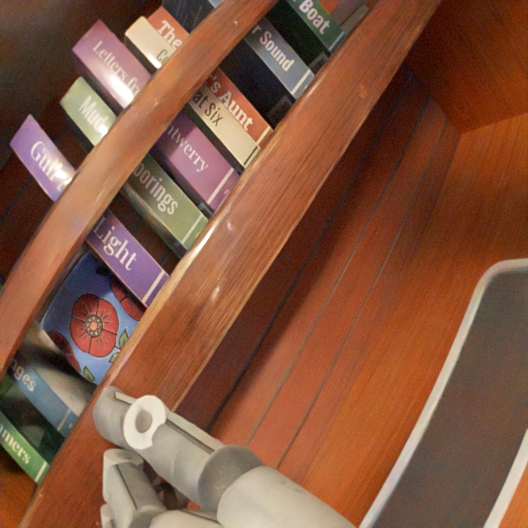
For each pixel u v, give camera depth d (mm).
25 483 324
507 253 455
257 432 529
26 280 253
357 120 334
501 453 301
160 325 278
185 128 325
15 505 274
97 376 339
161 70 288
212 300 291
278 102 384
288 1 360
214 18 302
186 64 294
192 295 286
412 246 657
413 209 670
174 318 281
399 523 353
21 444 284
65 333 325
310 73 367
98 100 320
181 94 293
